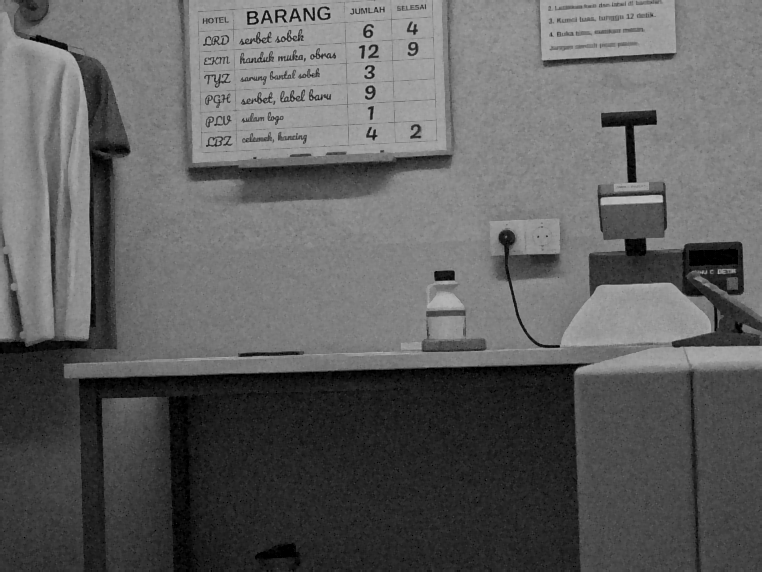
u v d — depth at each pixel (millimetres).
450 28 4065
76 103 3826
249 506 4112
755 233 3936
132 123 4186
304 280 4105
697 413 606
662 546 606
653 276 3724
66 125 3801
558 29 4009
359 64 4076
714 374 605
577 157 4007
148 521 4152
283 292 4113
